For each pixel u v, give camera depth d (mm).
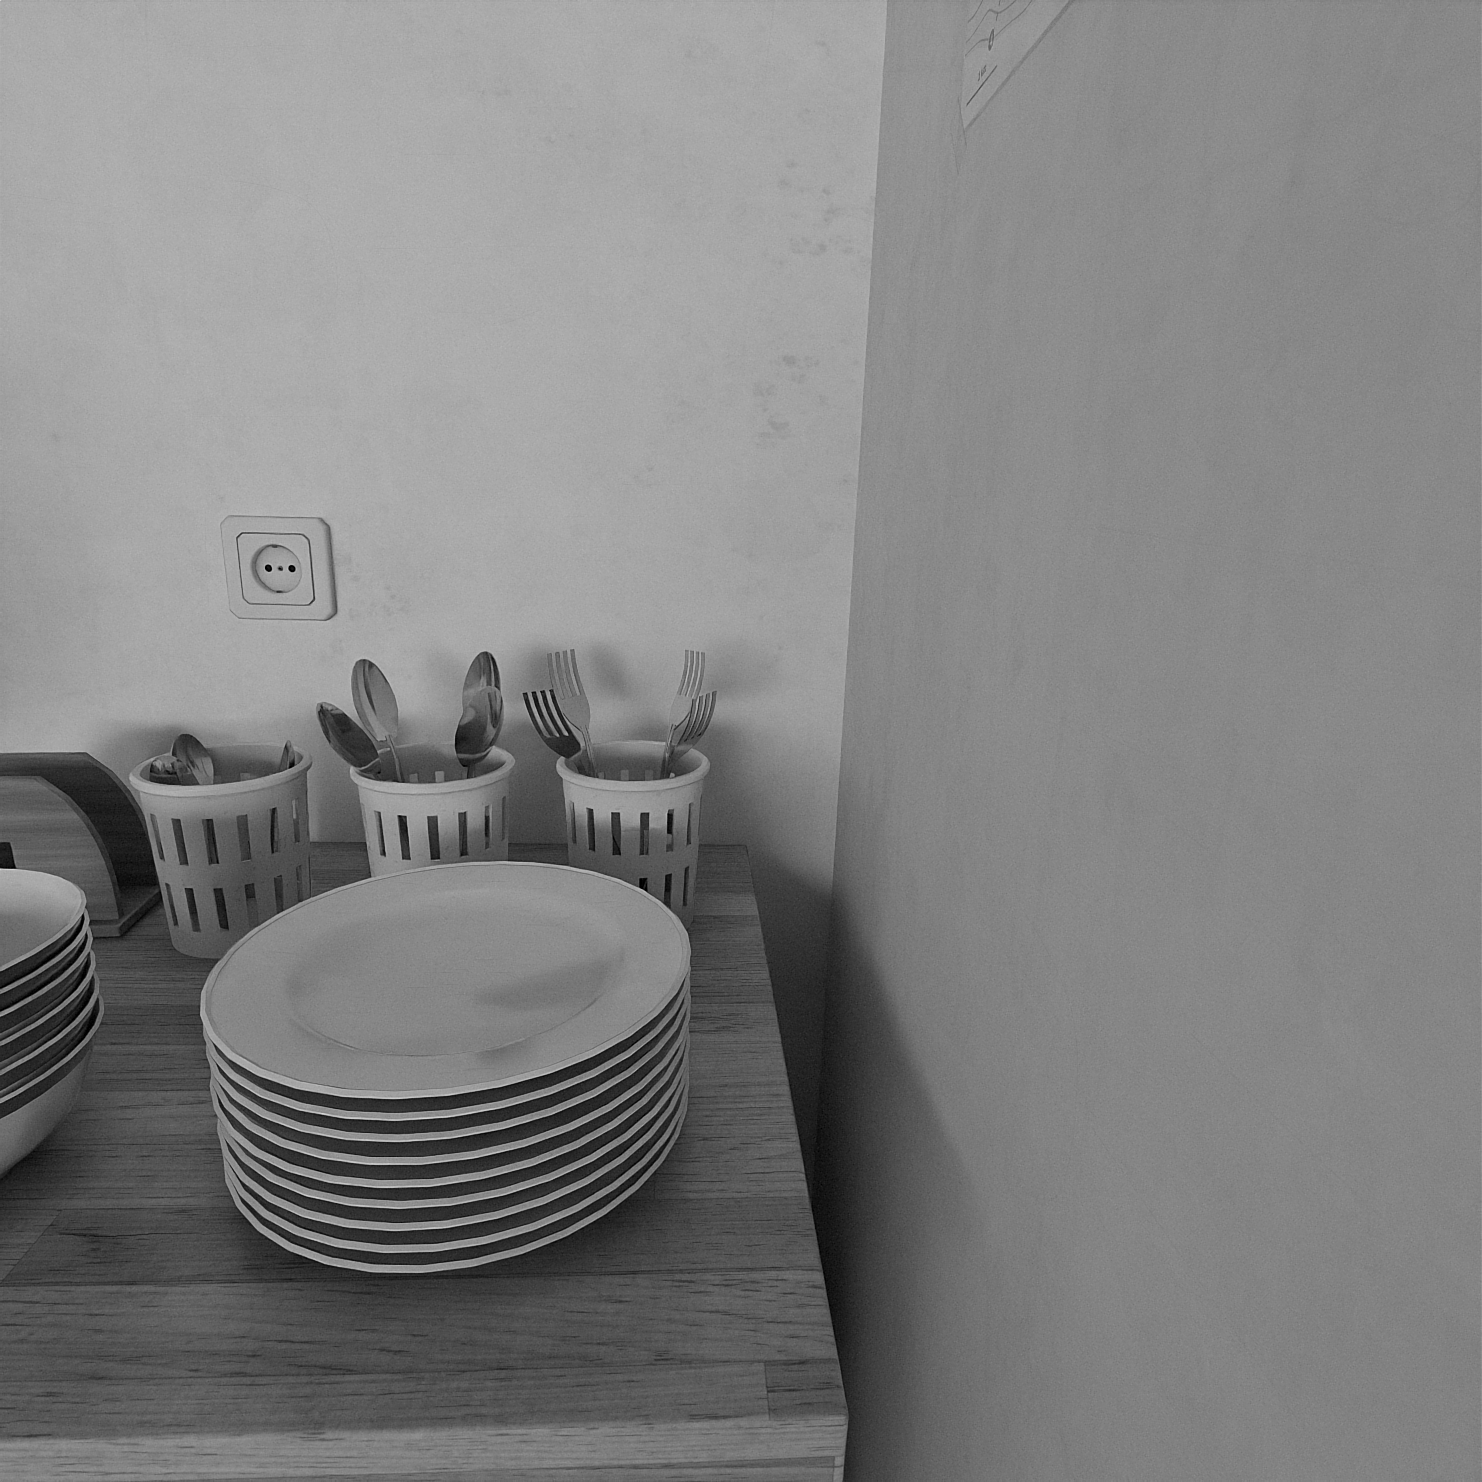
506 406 741
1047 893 366
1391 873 189
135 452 731
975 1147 448
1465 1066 170
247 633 775
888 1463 614
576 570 779
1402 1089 185
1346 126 204
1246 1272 234
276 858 623
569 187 701
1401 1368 183
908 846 588
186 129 673
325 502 751
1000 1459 406
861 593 753
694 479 766
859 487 767
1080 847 337
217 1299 364
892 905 629
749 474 768
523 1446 320
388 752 675
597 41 676
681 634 800
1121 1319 299
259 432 733
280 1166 353
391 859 621
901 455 621
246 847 693
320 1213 356
